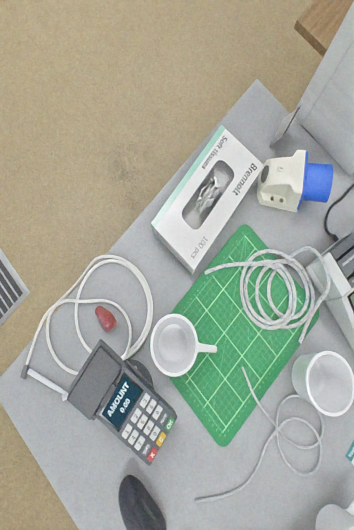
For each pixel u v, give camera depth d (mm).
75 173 1480
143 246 650
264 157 683
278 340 609
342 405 512
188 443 581
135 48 1602
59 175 1479
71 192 1463
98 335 618
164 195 670
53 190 1466
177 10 1641
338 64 542
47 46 1610
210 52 1592
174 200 615
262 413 589
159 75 1571
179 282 635
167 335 607
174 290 632
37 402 597
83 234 1425
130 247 650
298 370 554
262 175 641
